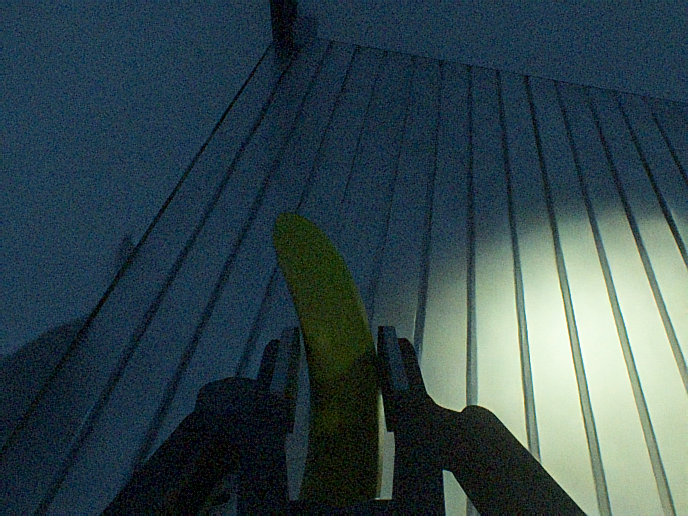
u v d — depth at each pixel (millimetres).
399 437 103
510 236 458
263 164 485
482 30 622
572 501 87
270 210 440
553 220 469
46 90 257
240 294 373
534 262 422
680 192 510
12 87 233
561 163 529
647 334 379
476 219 455
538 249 434
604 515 291
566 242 443
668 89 635
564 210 474
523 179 503
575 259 429
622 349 378
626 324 384
